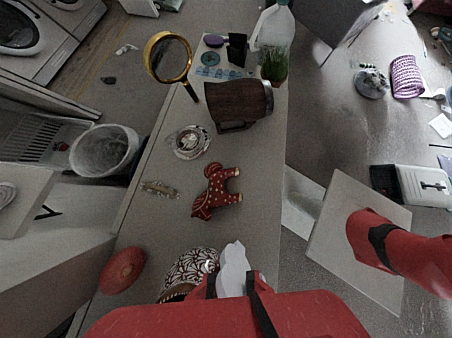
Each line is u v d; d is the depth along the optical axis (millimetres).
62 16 1398
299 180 1283
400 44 2114
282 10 487
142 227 343
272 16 499
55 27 1363
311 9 1439
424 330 1015
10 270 206
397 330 1002
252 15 2027
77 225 357
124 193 744
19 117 1044
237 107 360
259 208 381
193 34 1794
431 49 2142
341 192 566
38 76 1306
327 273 1077
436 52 2128
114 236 330
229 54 624
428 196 1066
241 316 108
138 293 304
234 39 629
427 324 1028
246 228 363
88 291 286
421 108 1725
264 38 541
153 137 420
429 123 1655
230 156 422
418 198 1054
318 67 1799
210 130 444
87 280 280
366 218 496
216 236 351
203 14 1939
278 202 391
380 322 1008
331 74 1779
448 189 1099
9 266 212
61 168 979
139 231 340
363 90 1632
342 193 565
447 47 2156
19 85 840
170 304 116
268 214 378
